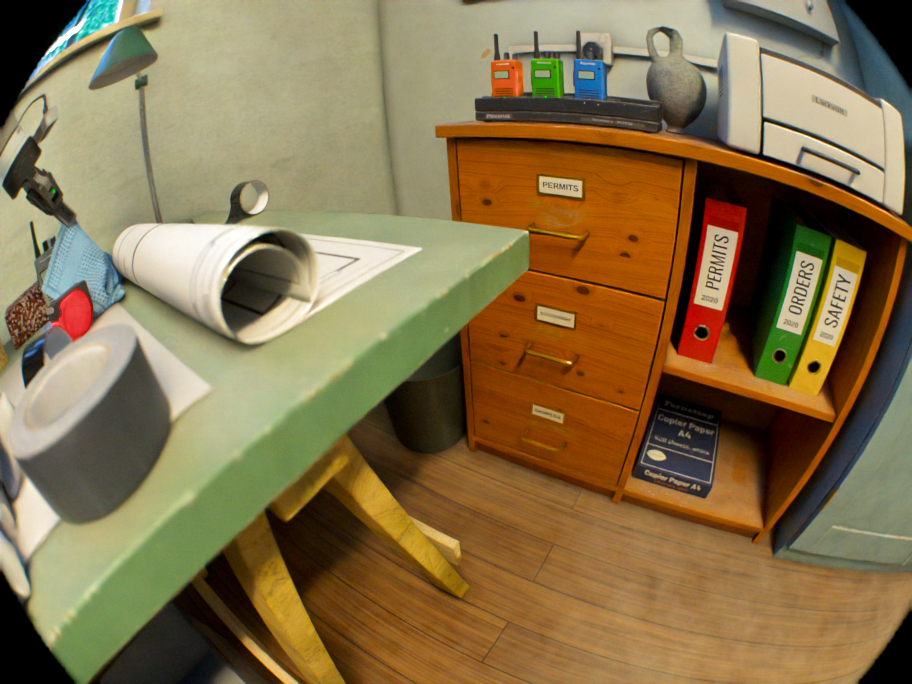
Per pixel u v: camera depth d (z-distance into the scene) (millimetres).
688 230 562
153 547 129
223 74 665
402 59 1041
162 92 550
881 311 397
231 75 685
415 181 1279
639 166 553
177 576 141
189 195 727
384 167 1265
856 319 508
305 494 248
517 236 393
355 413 246
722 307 641
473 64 955
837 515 540
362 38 967
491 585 812
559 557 858
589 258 686
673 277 617
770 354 621
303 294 282
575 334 783
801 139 365
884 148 260
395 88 1114
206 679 524
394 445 1196
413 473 1104
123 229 601
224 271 216
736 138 436
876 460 441
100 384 133
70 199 451
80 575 94
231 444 178
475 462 1128
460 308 326
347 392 235
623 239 633
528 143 628
